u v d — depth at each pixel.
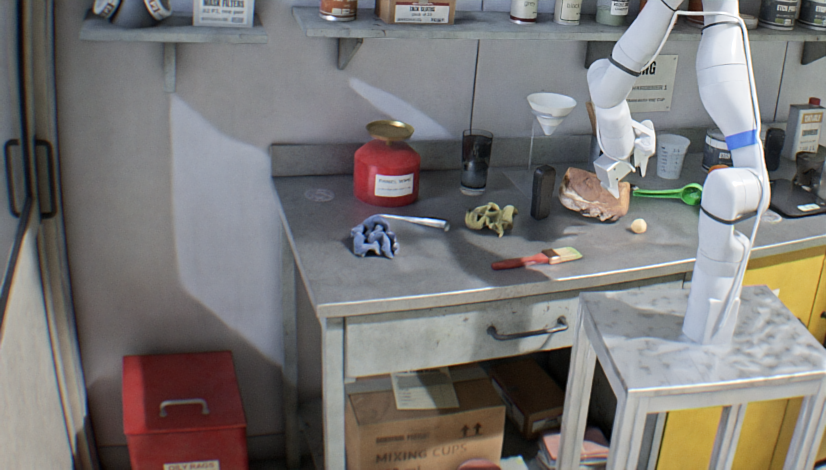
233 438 1.661
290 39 1.924
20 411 1.132
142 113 1.781
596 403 2.192
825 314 2.130
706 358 1.425
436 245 1.743
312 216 1.778
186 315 1.913
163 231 1.851
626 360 1.393
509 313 1.650
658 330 1.505
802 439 1.443
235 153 1.908
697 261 1.485
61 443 1.506
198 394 1.723
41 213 1.550
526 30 1.987
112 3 1.550
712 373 1.378
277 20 1.900
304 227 1.719
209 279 1.929
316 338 2.101
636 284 1.793
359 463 1.736
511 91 2.236
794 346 1.488
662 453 1.971
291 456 2.062
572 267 1.732
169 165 1.833
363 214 1.833
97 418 1.831
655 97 2.461
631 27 1.641
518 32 1.963
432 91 2.127
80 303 1.771
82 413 1.702
